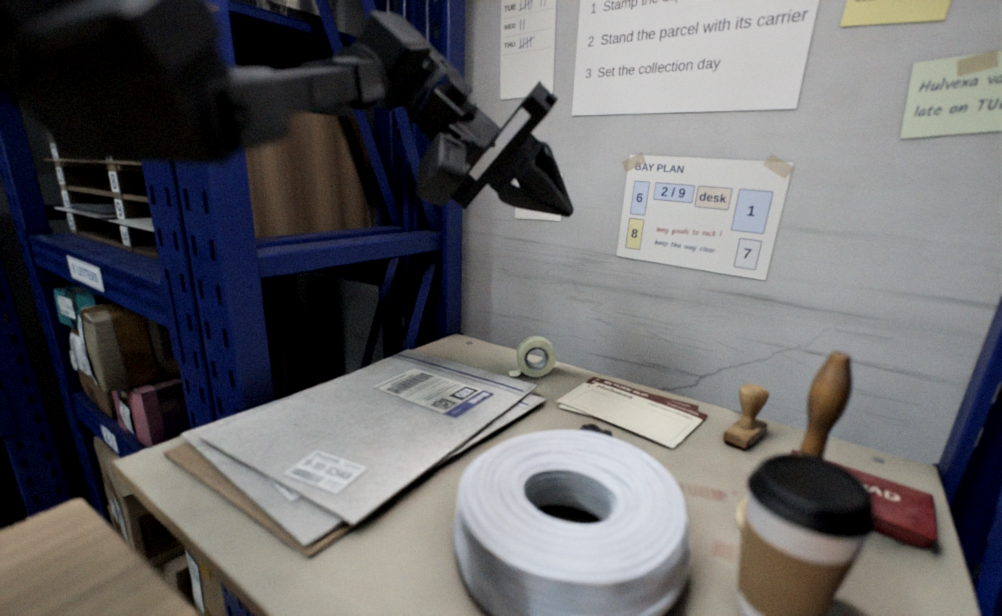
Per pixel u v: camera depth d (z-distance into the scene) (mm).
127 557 296
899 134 521
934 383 553
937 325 540
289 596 319
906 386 569
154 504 402
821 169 568
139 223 743
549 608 284
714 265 661
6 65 183
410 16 726
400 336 972
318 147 781
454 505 414
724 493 443
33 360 1412
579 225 765
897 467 493
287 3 685
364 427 500
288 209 762
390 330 959
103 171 991
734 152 616
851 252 570
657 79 647
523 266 845
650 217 696
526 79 757
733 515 414
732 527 399
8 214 1306
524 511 328
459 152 419
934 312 539
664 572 294
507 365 719
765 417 670
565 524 316
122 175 788
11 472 1400
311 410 529
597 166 726
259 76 224
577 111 722
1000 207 490
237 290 522
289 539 362
